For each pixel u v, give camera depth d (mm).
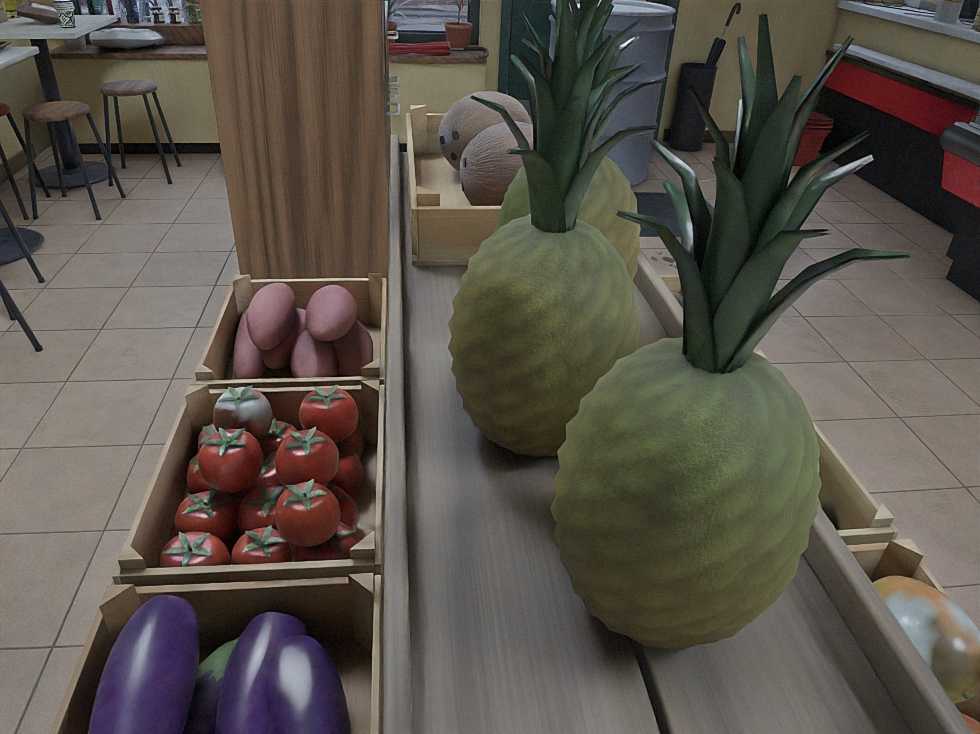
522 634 355
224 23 1748
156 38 3650
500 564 393
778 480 274
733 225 246
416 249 698
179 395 2082
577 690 330
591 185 513
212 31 1755
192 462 777
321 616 638
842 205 3758
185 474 811
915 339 2559
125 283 2660
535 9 4139
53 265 2764
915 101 3681
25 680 1303
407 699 297
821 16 4315
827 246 3263
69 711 511
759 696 331
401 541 371
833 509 799
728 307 264
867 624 347
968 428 2110
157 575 616
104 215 3211
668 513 276
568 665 341
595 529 298
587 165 372
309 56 1814
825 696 331
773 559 285
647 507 279
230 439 723
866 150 4130
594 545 302
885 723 320
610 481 289
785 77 4502
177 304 2540
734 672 341
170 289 2633
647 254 3086
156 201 3378
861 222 3555
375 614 592
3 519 1639
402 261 716
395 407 468
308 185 1998
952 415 2167
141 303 2535
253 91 1845
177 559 670
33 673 1317
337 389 810
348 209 2050
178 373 2177
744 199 238
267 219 2039
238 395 787
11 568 1521
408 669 309
